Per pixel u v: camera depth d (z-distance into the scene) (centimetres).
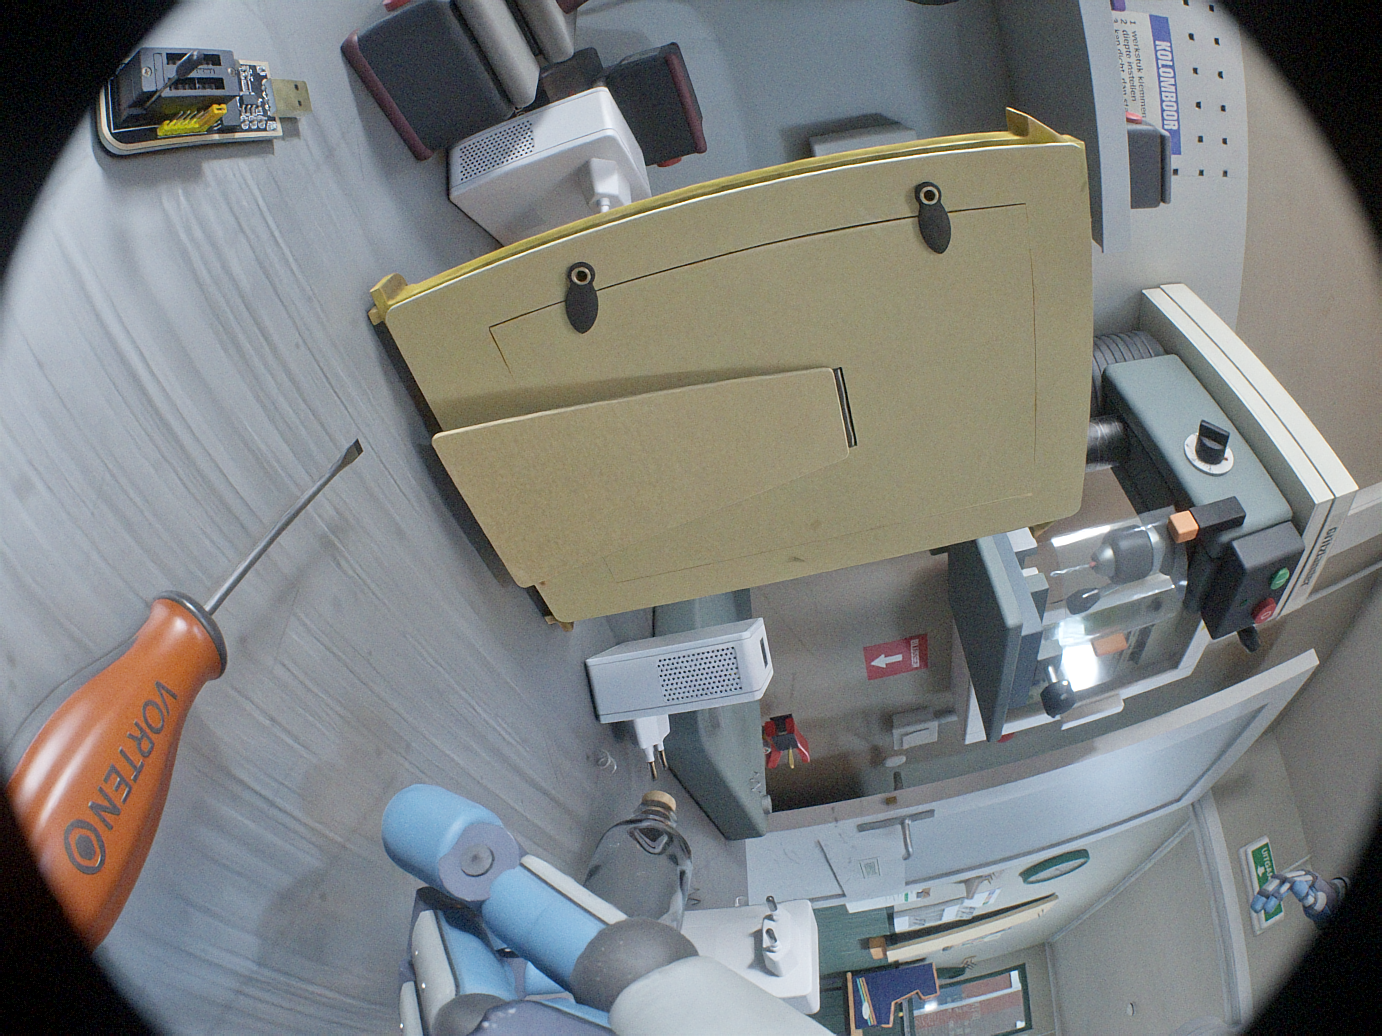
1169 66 36.9
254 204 12.9
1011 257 16.7
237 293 12.4
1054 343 18.5
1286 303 55.0
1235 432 42.7
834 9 38.9
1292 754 144.3
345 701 14.4
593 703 30.0
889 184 15.6
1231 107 37.9
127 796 5.7
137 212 8.8
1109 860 243.9
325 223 16.1
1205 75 36.3
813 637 98.0
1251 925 120.2
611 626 34.7
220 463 11.7
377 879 13.4
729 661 28.6
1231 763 134.7
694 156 48.6
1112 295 55.9
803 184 15.7
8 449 6.0
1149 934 257.7
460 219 25.4
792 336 18.7
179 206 10.2
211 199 11.3
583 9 38.8
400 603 17.7
